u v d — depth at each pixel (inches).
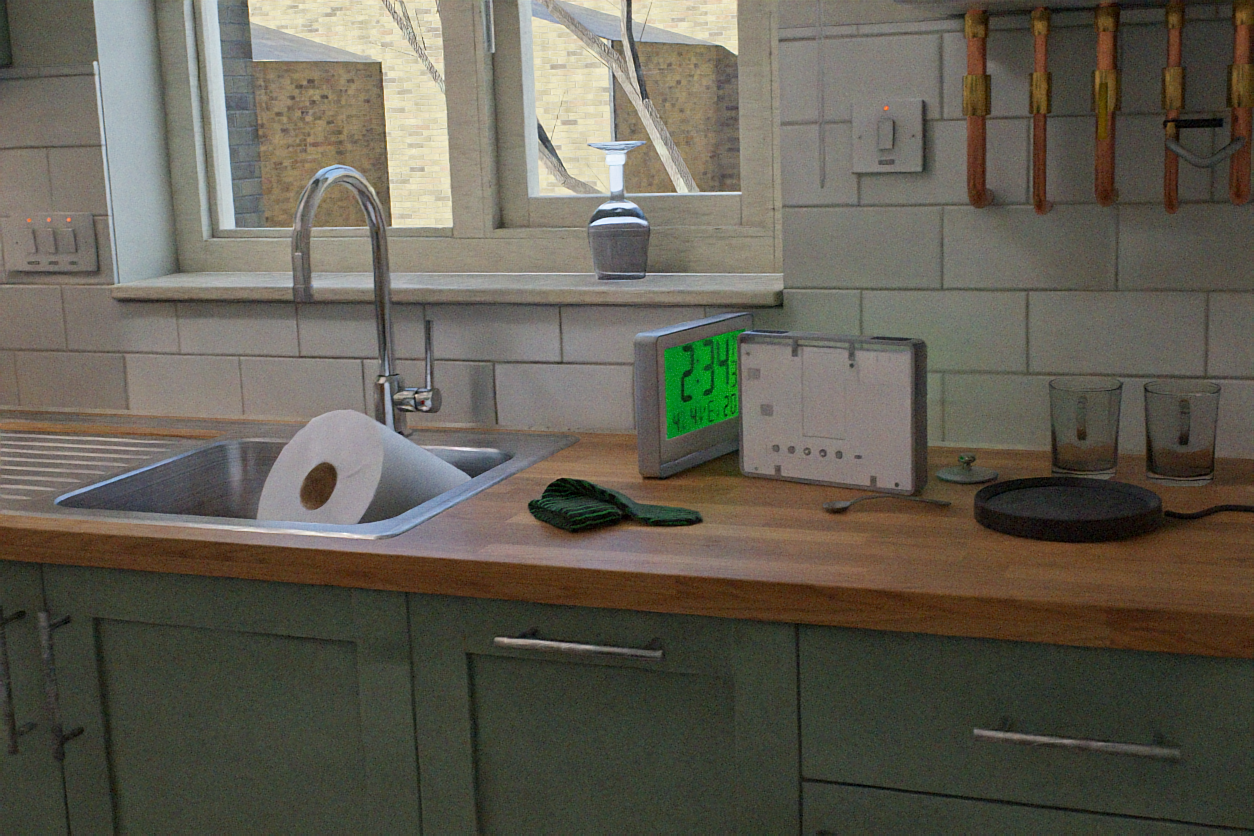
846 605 57.65
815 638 59.15
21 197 96.29
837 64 77.95
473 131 91.68
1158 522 63.39
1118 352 75.86
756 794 61.15
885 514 67.07
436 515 69.59
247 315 92.28
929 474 73.73
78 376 97.26
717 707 61.39
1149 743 55.57
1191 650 53.71
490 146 91.81
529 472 77.12
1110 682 55.65
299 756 68.66
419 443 84.25
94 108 93.31
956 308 78.12
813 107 78.74
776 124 85.52
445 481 76.56
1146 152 73.79
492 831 65.97
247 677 68.85
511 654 63.76
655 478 74.95
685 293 82.02
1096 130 71.57
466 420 88.60
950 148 76.82
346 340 90.31
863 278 79.44
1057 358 76.89
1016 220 76.37
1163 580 56.84
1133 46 73.15
